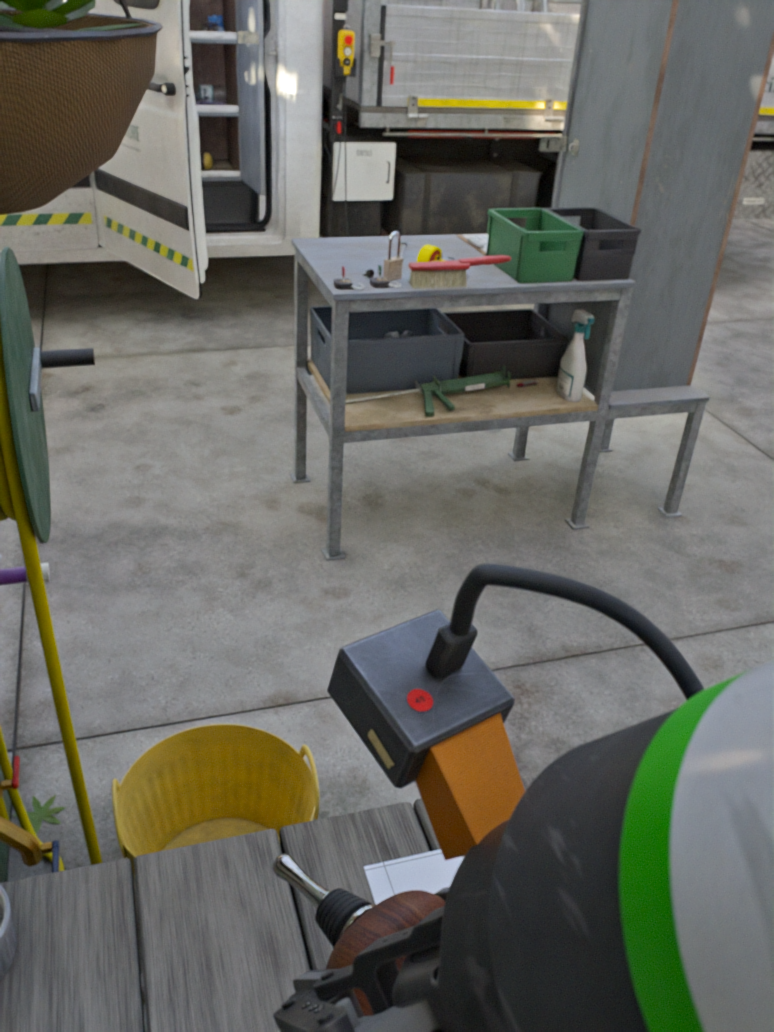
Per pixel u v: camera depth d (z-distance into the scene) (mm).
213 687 2179
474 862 247
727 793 146
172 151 3188
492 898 203
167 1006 663
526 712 2162
